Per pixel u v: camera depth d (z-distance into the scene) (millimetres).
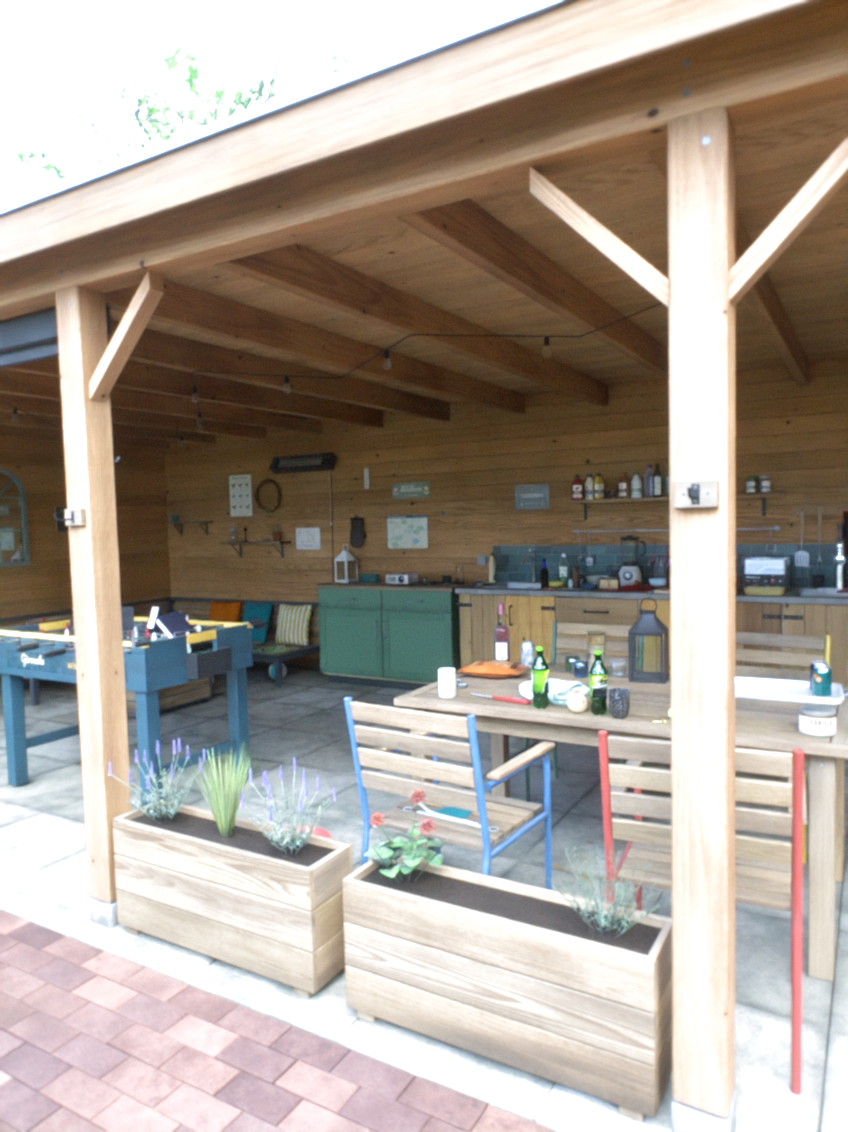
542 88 1633
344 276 3025
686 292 1671
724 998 1734
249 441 7869
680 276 1675
